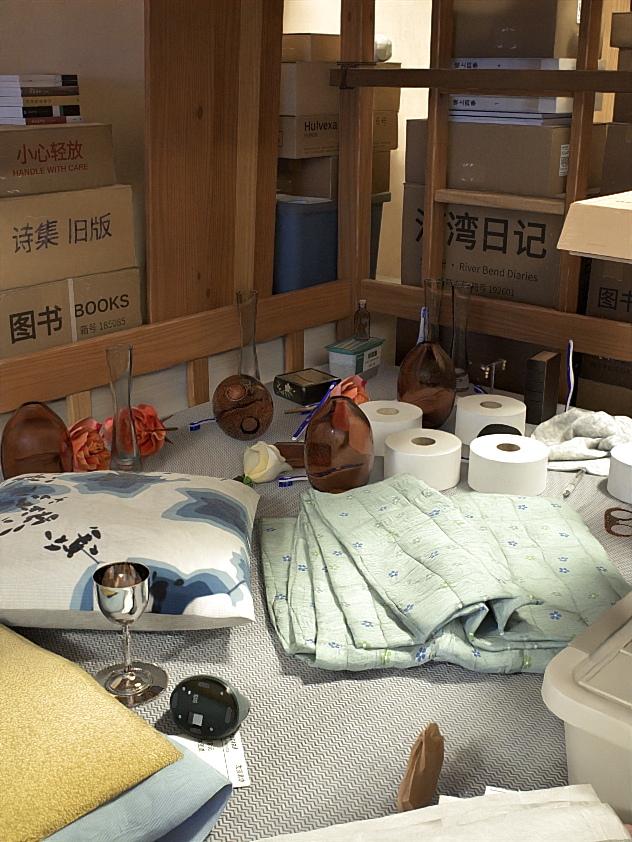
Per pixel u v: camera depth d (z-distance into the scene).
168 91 2.186
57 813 0.950
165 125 2.206
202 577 1.354
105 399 2.280
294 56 2.619
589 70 2.131
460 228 2.652
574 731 0.975
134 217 2.576
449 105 2.592
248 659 1.348
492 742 1.183
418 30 3.287
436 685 1.292
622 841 0.559
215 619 1.330
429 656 1.301
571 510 1.709
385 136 2.833
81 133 2.099
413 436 1.949
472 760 1.152
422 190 2.697
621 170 2.323
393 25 3.185
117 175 2.506
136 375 2.237
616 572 1.508
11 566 1.339
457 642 1.301
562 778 1.122
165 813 1.002
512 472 1.832
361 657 1.301
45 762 0.984
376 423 2.030
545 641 1.323
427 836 0.553
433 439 1.934
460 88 2.343
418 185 2.701
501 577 1.385
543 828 0.559
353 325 2.776
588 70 2.132
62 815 0.951
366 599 1.428
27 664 1.129
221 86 2.322
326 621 1.384
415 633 1.319
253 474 1.891
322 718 1.226
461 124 2.575
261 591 1.523
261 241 2.628
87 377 2.134
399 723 1.217
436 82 2.379
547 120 2.453
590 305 2.461
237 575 1.376
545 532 1.611
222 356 2.536
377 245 2.958
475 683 1.297
